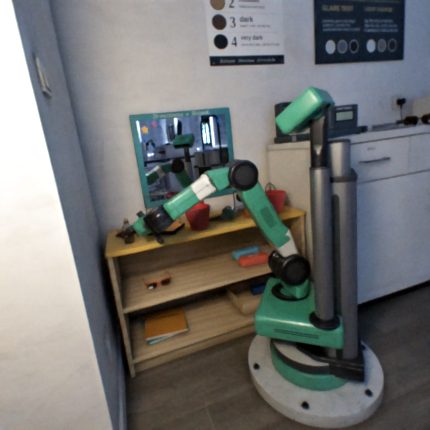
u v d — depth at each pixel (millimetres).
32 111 579
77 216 813
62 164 737
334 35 1541
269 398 957
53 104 780
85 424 731
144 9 1237
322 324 842
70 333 679
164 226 867
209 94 1389
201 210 1146
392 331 1240
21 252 616
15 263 616
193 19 1308
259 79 1459
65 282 656
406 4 1670
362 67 1646
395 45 1680
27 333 648
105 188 1308
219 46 1365
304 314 909
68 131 966
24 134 582
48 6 1087
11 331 637
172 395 1050
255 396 1005
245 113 1465
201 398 1023
